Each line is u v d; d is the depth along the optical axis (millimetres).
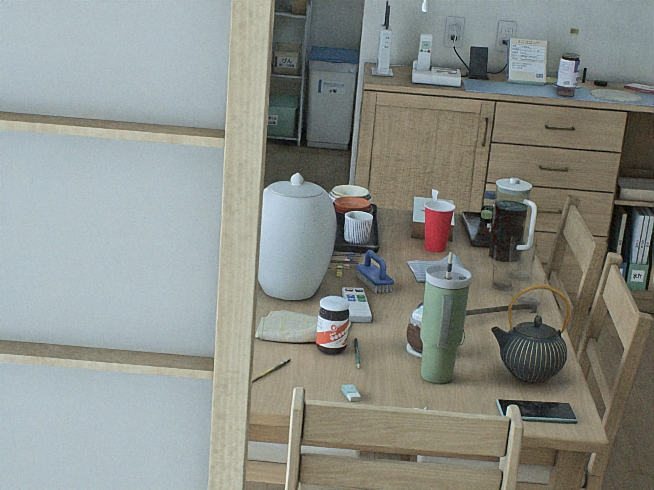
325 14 7413
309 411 2333
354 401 2533
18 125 918
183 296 990
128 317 999
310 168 6858
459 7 5135
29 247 981
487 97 4812
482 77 5052
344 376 2643
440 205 3480
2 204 969
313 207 2935
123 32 918
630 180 5207
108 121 938
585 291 3271
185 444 1037
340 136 7255
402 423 2334
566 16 5132
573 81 4804
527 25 5150
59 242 978
